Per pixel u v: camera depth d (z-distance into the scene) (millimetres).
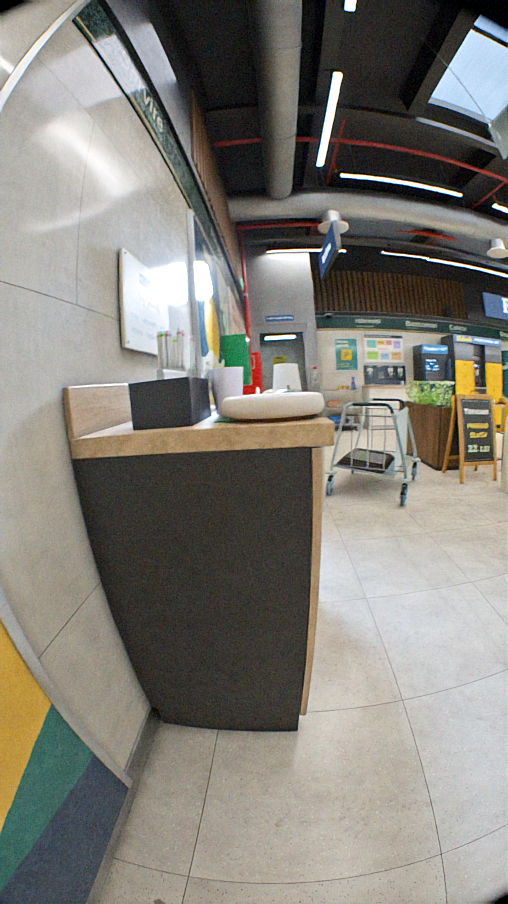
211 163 1950
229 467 527
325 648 1059
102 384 681
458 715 605
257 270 5064
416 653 931
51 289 462
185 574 589
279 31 500
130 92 493
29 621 385
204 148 1678
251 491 533
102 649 577
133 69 433
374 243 4601
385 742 604
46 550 461
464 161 2121
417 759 508
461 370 5391
